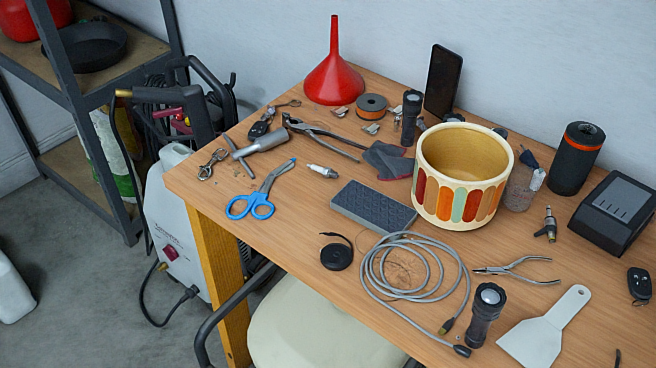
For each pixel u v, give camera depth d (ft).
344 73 3.882
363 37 4.129
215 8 5.104
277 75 5.072
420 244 2.962
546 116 3.507
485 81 3.654
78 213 6.946
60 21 5.946
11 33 5.699
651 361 2.495
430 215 3.007
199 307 5.944
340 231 3.056
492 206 2.932
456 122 3.095
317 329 3.837
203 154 3.527
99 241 6.613
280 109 3.886
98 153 5.532
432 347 2.541
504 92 3.607
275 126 3.744
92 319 5.829
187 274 5.560
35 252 6.485
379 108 3.747
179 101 3.924
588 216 2.912
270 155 3.523
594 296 2.750
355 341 3.771
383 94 4.027
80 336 5.682
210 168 3.397
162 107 6.983
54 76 5.354
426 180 2.877
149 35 5.956
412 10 3.709
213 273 4.140
